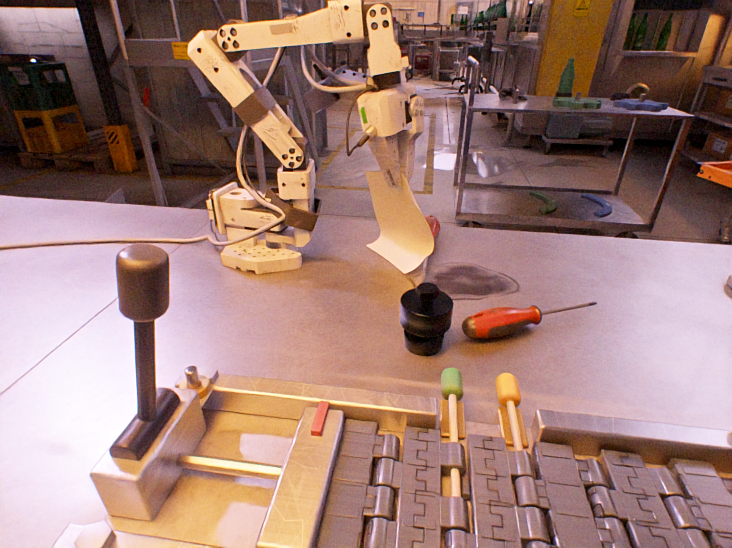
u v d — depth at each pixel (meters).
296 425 0.275
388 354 0.366
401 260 0.512
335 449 0.240
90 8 3.252
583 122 4.398
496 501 0.220
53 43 4.534
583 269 0.503
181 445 0.241
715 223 2.986
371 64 0.395
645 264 0.517
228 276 0.477
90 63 4.582
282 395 0.270
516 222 2.471
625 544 0.202
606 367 0.356
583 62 4.192
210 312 0.416
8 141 3.967
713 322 0.414
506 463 0.241
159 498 0.223
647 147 4.957
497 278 0.481
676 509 0.218
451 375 0.297
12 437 0.287
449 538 0.205
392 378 0.341
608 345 0.381
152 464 0.215
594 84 4.383
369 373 0.346
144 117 2.222
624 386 0.337
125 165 3.760
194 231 0.580
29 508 0.245
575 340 0.387
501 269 0.500
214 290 0.451
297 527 0.201
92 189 3.402
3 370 0.342
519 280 0.479
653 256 0.536
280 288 0.456
